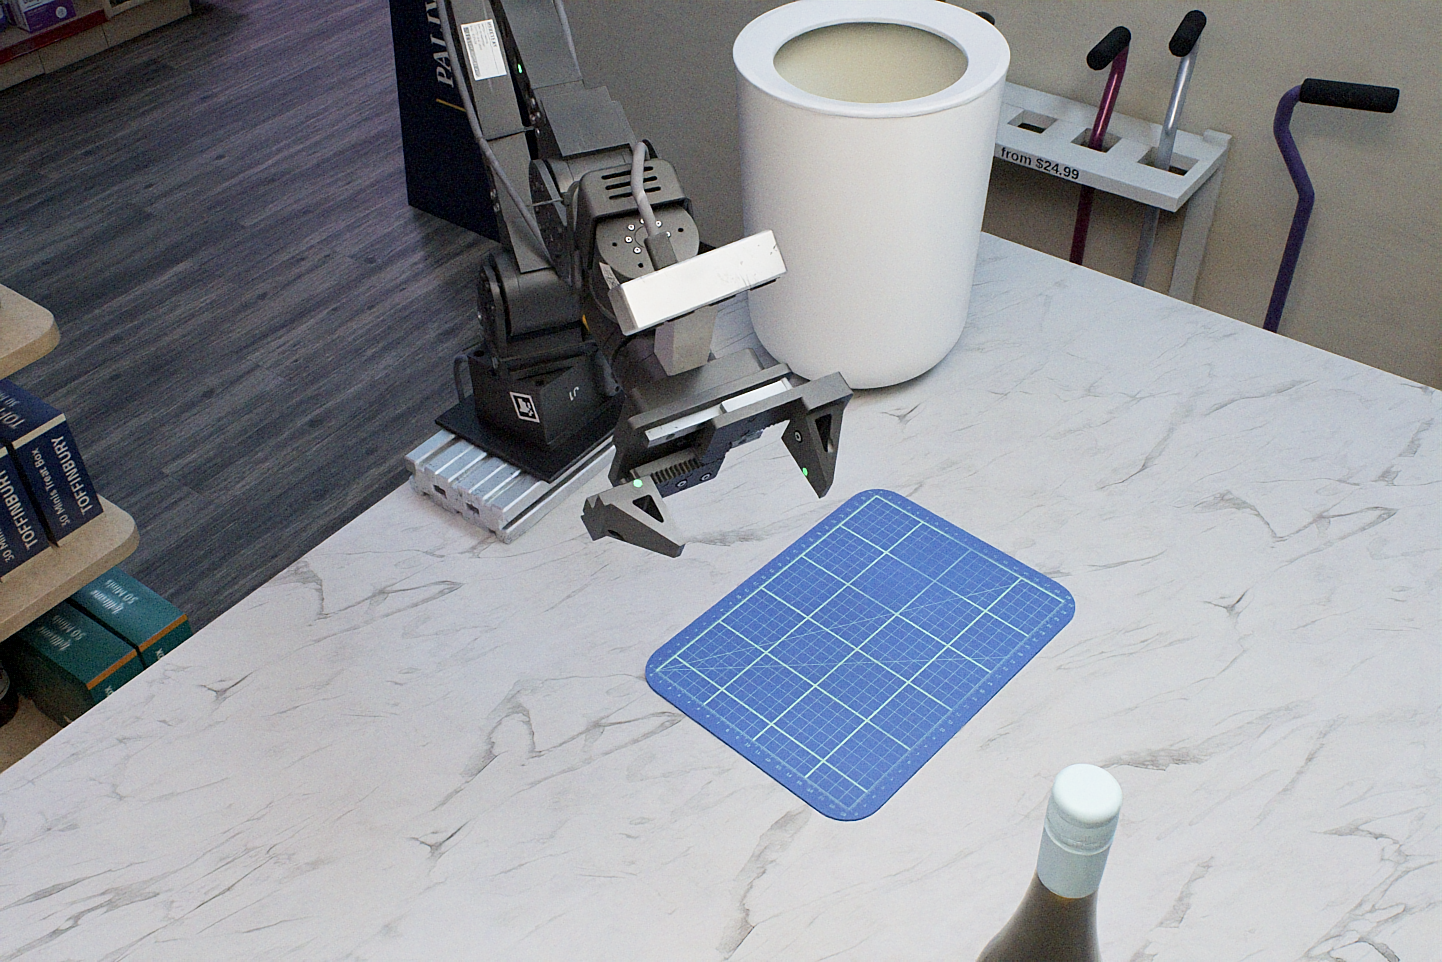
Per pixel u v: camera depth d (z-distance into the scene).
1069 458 1.291
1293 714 1.068
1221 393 1.357
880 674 1.102
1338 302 2.266
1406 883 0.961
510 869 0.982
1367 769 1.030
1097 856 0.629
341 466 2.693
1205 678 1.096
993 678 1.097
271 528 2.569
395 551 1.219
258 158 3.587
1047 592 1.163
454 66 1.107
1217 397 1.352
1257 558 1.191
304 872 0.984
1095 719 1.068
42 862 0.995
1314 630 1.130
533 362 1.208
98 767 1.055
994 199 2.553
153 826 1.015
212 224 3.354
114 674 1.905
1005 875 0.970
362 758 1.056
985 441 1.311
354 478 2.666
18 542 1.732
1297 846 0.983
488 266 1.140
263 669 1.123
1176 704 1.078
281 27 4.165
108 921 0.959
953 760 1.043
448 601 1.174
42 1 3.859
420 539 1.230
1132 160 2.197
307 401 2.844
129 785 1.042
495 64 1.127
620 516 0.793
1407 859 0.974
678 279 0.735
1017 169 2.490
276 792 1.035
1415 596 1.156
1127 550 1.202
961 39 1.247
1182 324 1.441
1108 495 1.253
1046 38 2.322
